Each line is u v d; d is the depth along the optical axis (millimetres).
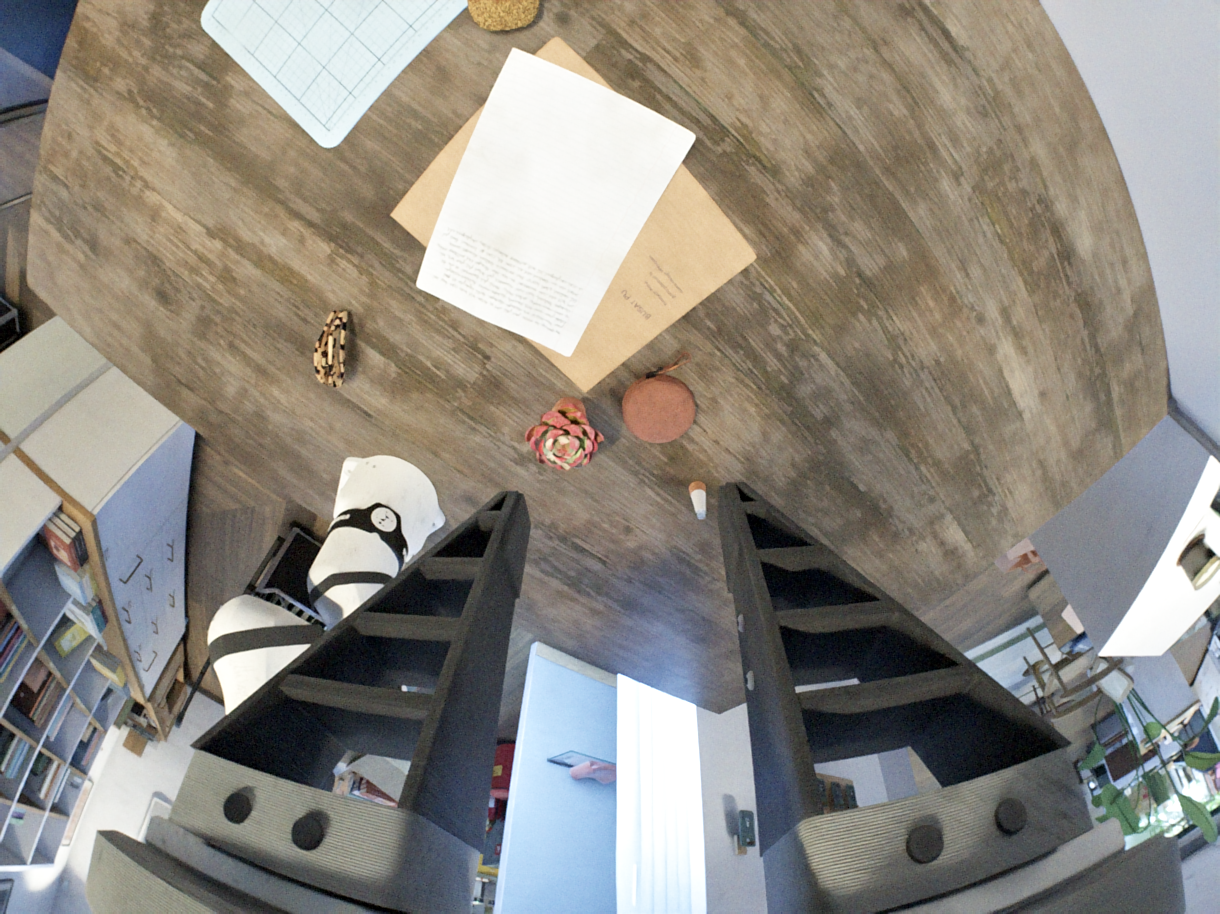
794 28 364
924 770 4252
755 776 66
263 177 458
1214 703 1594
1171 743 3232
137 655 1848
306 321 579
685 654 1004
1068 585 1124
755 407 642
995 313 531
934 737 61
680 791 1268
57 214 429
